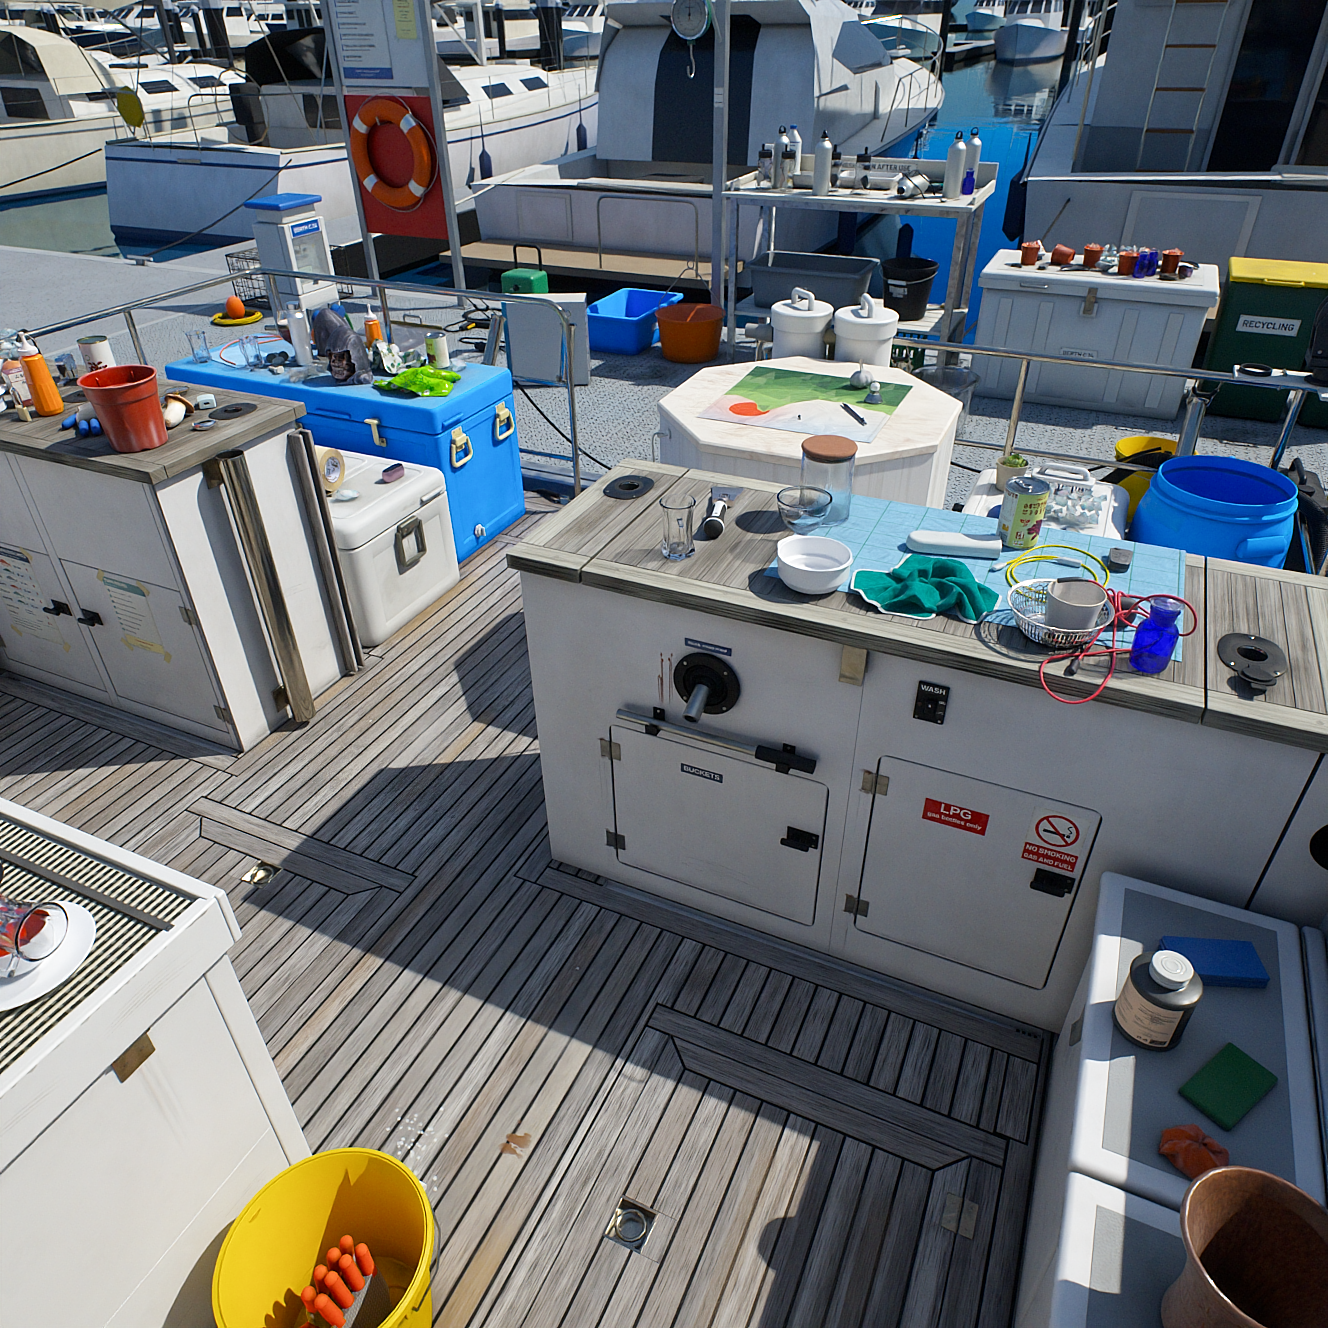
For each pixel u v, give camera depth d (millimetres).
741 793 1876
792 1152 1670
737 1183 1627
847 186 4841
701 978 1971
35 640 2756
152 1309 1315
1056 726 1503
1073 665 1427
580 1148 1681
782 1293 1488
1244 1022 1325
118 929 1187
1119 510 2645
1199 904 1500
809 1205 1596
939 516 1871
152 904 1220
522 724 2677
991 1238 1551
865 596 1591
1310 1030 1328
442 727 2670
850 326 2789
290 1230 1424
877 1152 1669
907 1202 1598
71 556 2441
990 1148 1672
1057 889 1639
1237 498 2669
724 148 5183
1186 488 2701
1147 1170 1160
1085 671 1436
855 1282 1499
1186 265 4563
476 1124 1719
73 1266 1168
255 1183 1459
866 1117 1721
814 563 1697
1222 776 1429
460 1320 1462
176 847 2299
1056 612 1467
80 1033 1076
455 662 2935
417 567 3101
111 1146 1179
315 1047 1850
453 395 3221
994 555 1716
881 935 1920
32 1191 1088
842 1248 1541
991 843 1680
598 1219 1582
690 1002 1924
